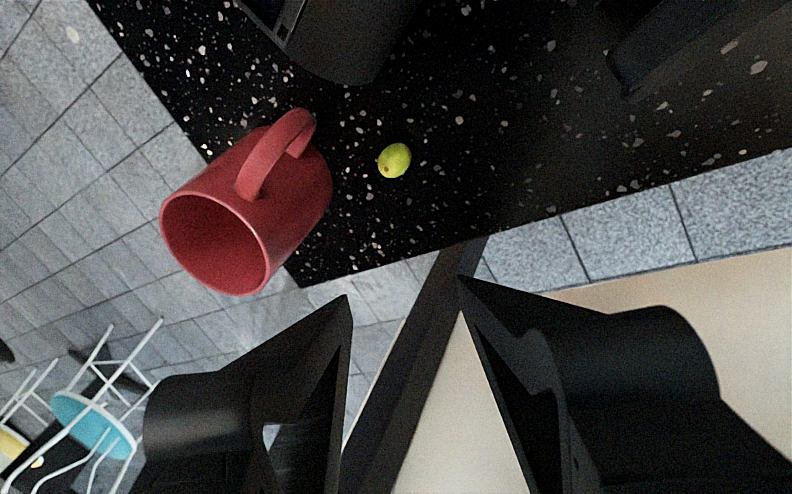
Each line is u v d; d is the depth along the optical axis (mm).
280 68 336
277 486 90
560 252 1207
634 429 69
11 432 2672
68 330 2626
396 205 365
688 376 72
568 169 301
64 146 1711
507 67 280
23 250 2282
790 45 236
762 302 296
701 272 336
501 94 290
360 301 1594
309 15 248
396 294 1510
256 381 87
